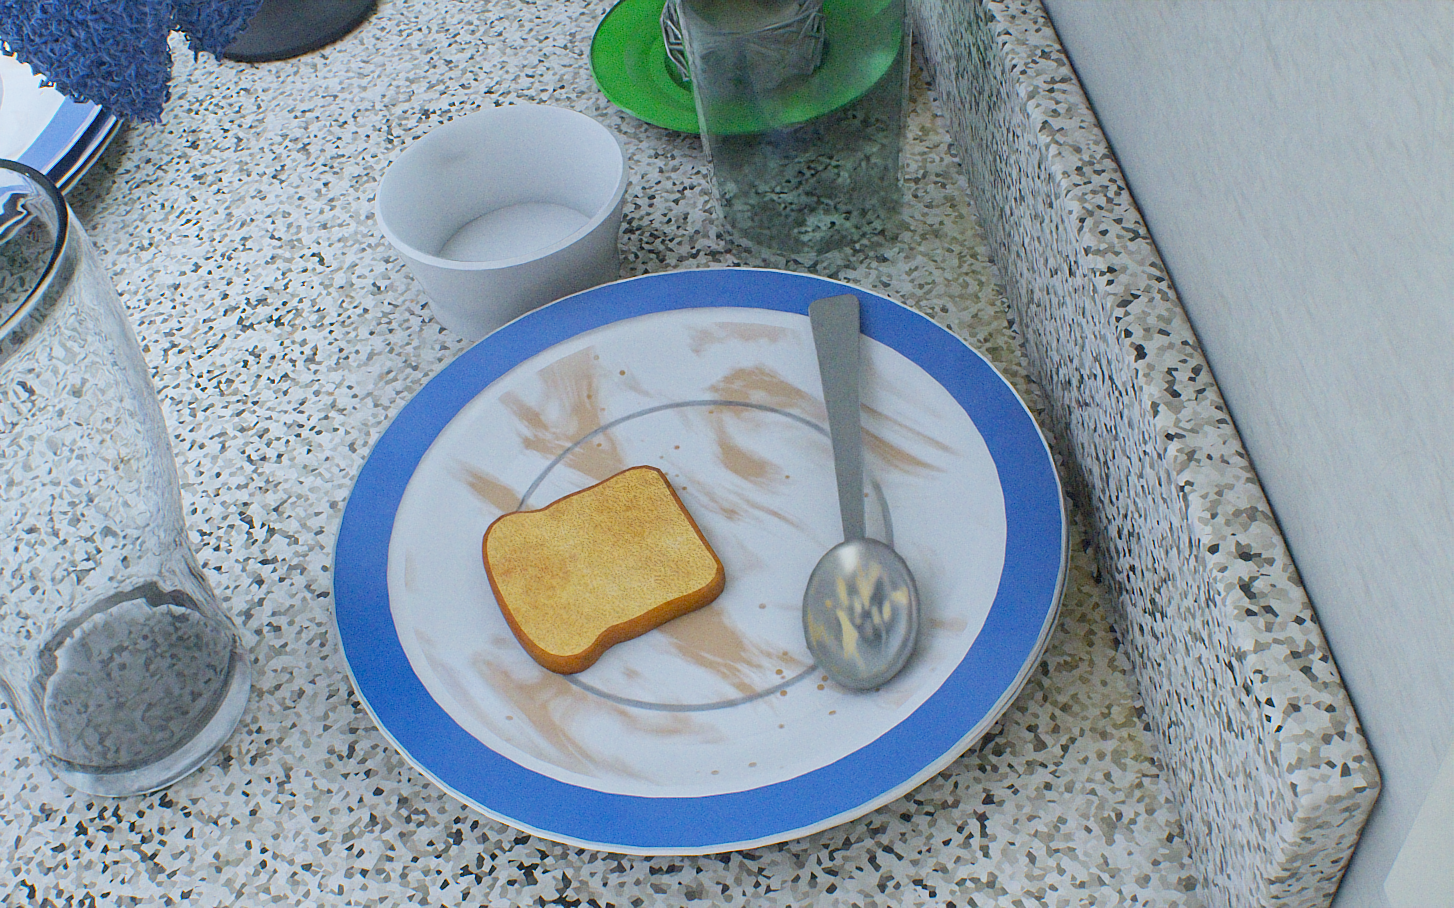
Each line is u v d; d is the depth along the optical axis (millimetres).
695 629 426
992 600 415
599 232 508
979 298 525
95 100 386
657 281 503
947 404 463
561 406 483
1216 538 342
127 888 403
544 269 501
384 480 458
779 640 422
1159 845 390
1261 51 314
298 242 575
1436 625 270
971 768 409
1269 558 337
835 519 448
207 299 559
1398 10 250
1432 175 248
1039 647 401
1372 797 301
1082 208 417
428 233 546
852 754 386
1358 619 307
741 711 408
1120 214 414
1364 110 270
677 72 606
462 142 549
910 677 405
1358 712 313
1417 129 251
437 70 641
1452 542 260
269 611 462
